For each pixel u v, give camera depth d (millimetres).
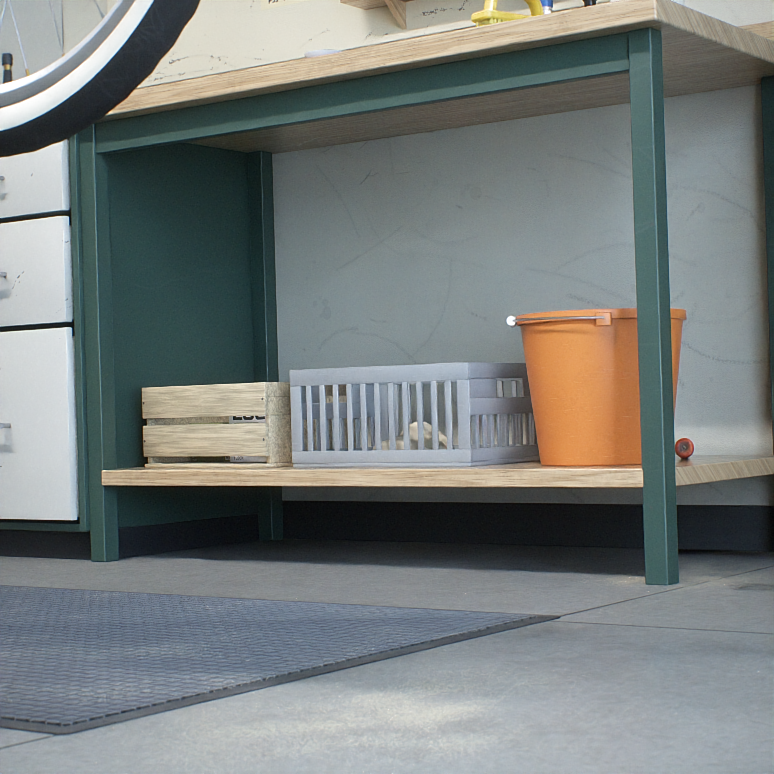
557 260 3367
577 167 3339
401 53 2827
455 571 2913
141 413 3448
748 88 3128
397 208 3594
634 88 2619
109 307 3328
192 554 3422
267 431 3163
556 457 2813
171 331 3528
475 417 2930
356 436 3289
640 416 2617
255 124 3072
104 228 3324
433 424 2948
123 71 1615
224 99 3102
